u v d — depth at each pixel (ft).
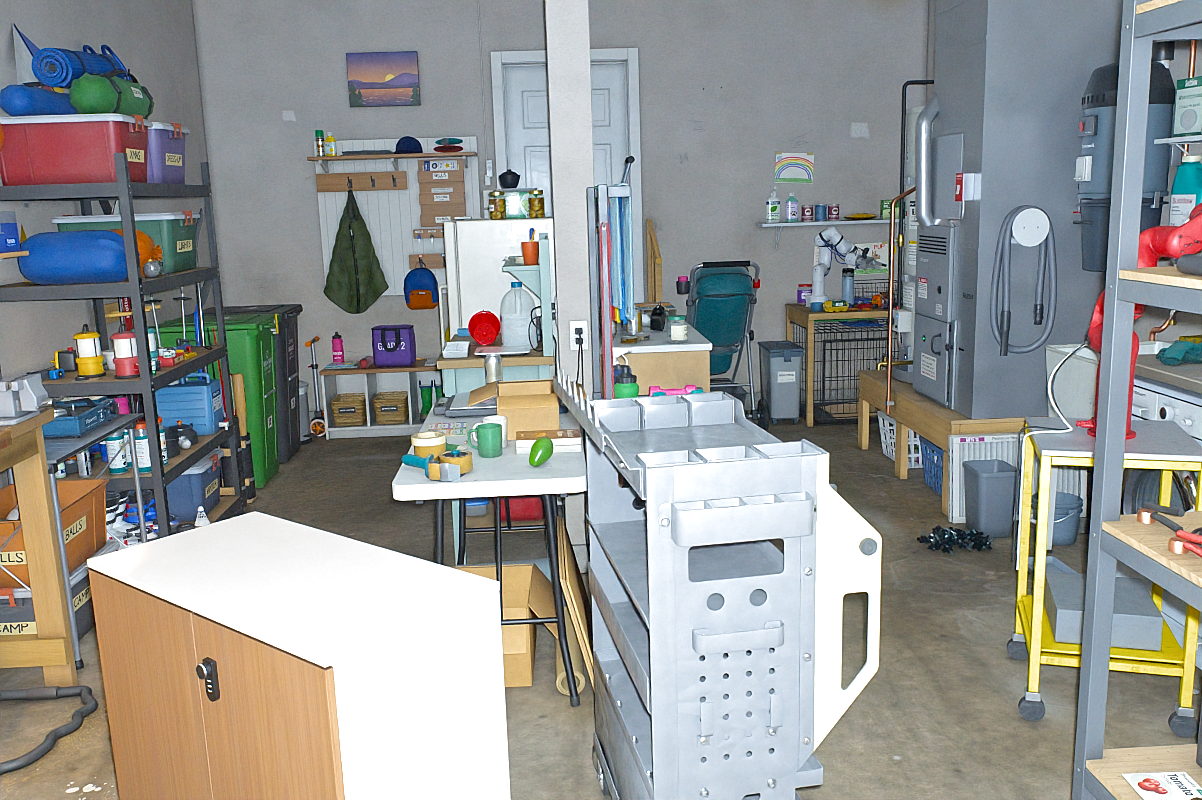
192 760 6.437
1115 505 5.875
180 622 6.219
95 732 9.931
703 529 5.932
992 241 14.807
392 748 5.727
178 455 14.526
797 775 6.584
